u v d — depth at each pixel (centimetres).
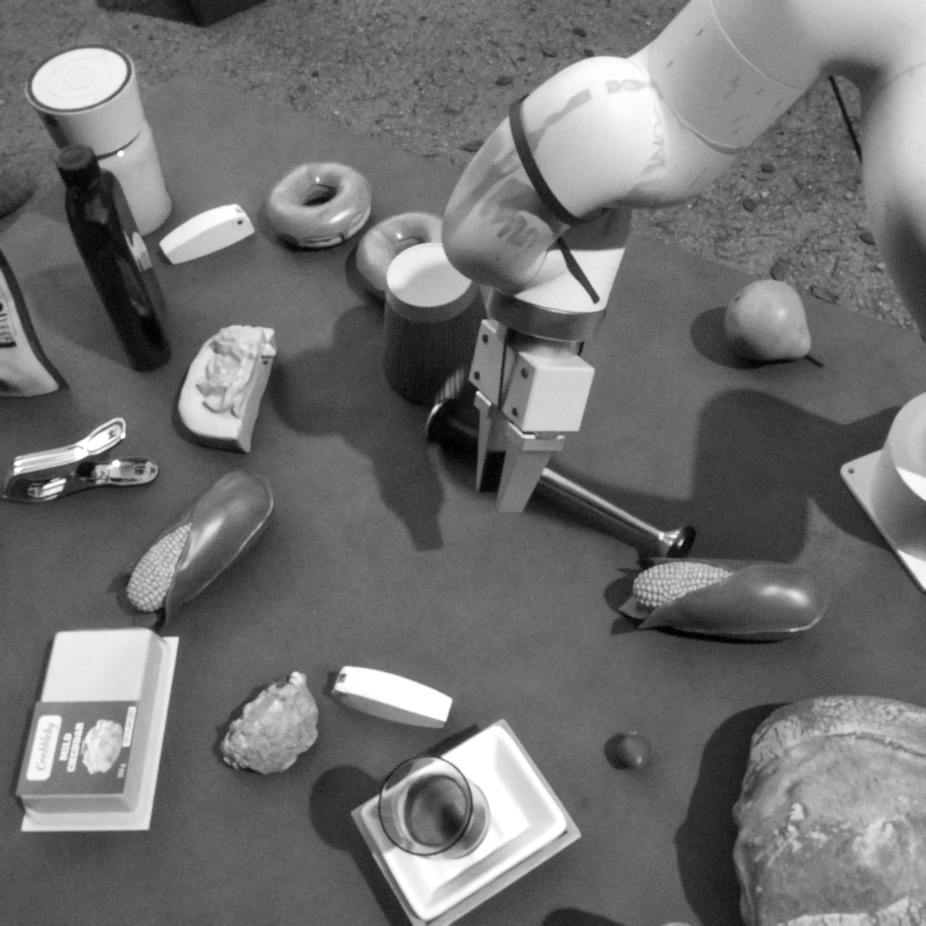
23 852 84.2
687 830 82.1
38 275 116.9
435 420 99.2
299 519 98.7
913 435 90.3
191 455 103.2
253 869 82.5
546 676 89.3
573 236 73.5
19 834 85.0
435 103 274.3
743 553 94.2
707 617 86.8
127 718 85.2
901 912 70.2
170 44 293.5
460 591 93.9
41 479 102.2
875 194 57.8
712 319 108.1
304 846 83.2
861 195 248.7
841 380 103.3
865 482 96.5
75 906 81.9
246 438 102.0
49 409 107.1
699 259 112.4
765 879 73.3
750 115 63.5
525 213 68.3
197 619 94.0
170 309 113.1
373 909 80.5
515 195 68.3
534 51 282.8
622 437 101.3
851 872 71.1
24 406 107.5
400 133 269.1
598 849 81.8
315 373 107.5
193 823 84.6
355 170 117.3
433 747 86.7
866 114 60.9
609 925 78.9
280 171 123.2
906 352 104.6
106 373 109.1
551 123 65.3
